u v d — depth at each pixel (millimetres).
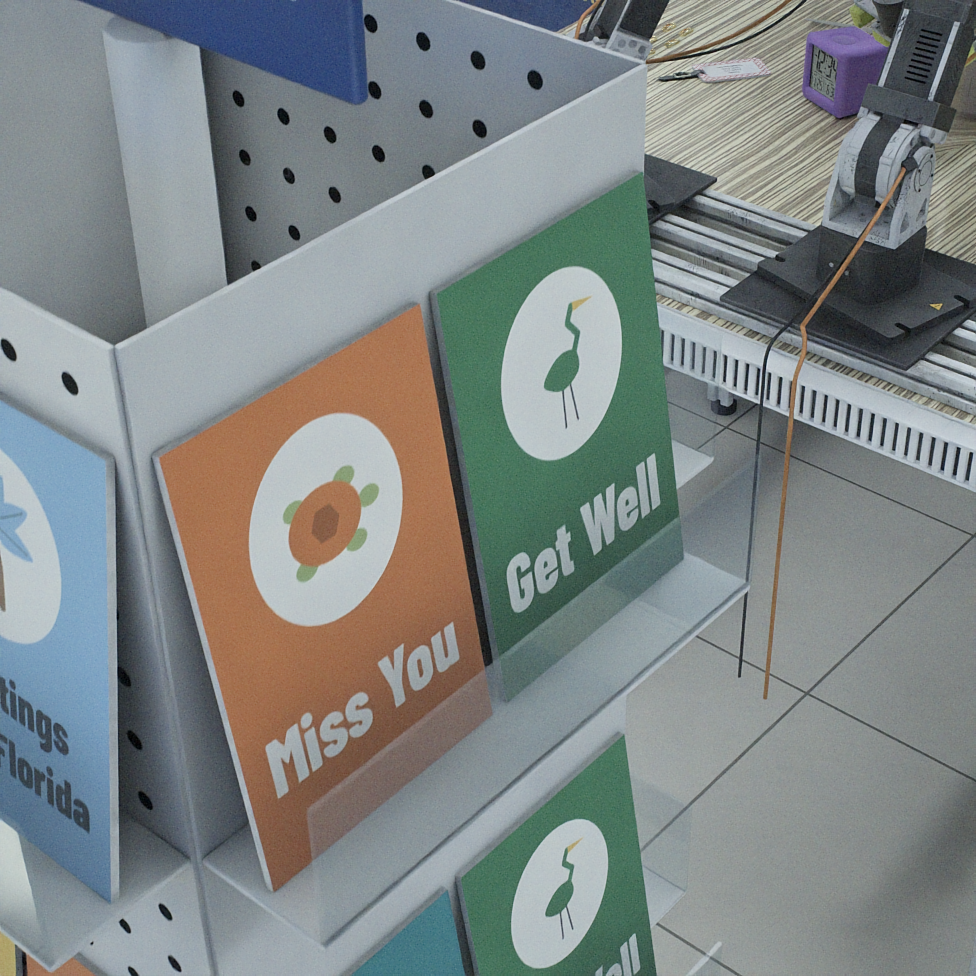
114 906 548
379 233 514
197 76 572
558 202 574
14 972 695
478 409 566
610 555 637
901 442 1725
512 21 612
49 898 551
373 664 559
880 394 1747
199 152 583
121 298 746
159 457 477
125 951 633
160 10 553
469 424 565
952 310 1775
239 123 734
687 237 1929
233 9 530
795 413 1792
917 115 1723
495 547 589
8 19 655
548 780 717
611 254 596
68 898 551
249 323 488
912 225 1762
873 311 1774
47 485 498
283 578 521
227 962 595
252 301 485
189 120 574
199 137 580
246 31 531
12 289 702
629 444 629
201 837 559
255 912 597
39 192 694
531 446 590
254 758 530
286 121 714
